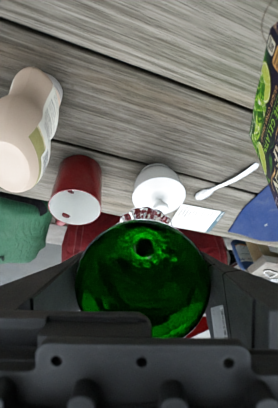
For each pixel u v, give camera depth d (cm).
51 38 33.7
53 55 34.6
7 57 34.5
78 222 45.2
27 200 73.3
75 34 33.0
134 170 49.0
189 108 40.7
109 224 86.5
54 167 47.7
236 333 9.9
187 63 36.1
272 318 7.8
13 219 75.0
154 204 44.0
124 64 36.4
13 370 6.3
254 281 10.2
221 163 48.6
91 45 34.0
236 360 6.1
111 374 6.2
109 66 35.9
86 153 45.9
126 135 43.7
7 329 7.6
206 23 32.8
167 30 33.2
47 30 32.6
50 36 34.1
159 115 41.4
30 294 9.1
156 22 32.5
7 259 89.3
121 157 47.5
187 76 37.3
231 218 60.0
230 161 48.4
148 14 31.9
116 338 6.4
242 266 155.7
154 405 6.2
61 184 40.5
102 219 87.6
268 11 32.1
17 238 81.6
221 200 55.7
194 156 47.3
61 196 46.9
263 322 8.1
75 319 7.5
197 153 46.8
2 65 35.2
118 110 40.5
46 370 6.2
